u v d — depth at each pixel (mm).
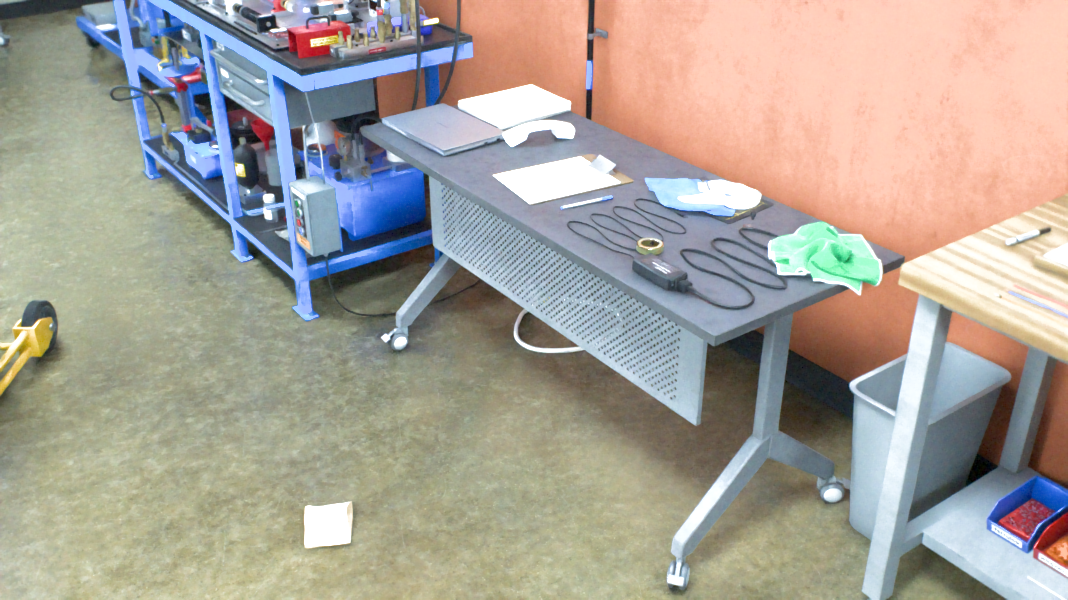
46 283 4003
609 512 2867
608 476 2998
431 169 2986
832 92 2954
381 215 3917
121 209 4569
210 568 2700
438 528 2817
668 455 3079
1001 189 2626
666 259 2500
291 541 2781
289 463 3061
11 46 6661
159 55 4773
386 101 5125
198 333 3686
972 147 2657
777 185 3218
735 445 3119
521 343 3590
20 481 3003
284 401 3328
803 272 2408
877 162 2900
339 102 3586
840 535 2789
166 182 4818
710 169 3432
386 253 3881
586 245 2566
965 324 2824
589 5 3593
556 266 2859
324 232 3523
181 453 3107
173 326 3727
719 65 3269
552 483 2972
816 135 3042
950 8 2596
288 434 3180
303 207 3479
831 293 2386
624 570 2680
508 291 3108
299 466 3048
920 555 2725
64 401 3339
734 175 3352
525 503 2900
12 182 4824
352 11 3520
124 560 2728
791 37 3014
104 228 4409
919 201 2828
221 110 3890
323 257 3801
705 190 2797
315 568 2695
